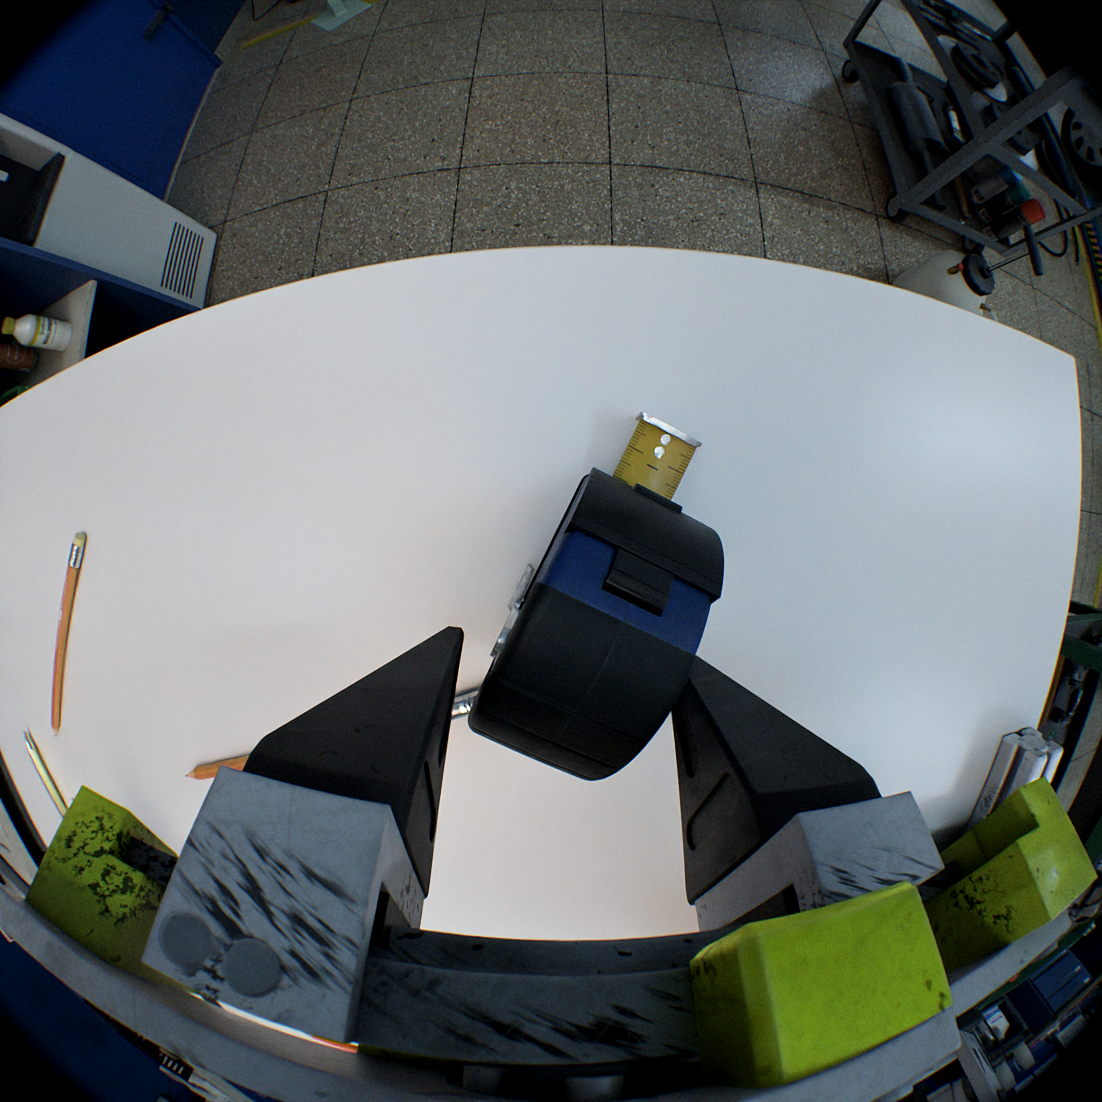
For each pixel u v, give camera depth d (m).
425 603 0.155
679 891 0.170
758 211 0.910
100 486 0.159
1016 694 0.146
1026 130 0.333
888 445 0.136
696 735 0.084
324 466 0.150
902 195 0.727
